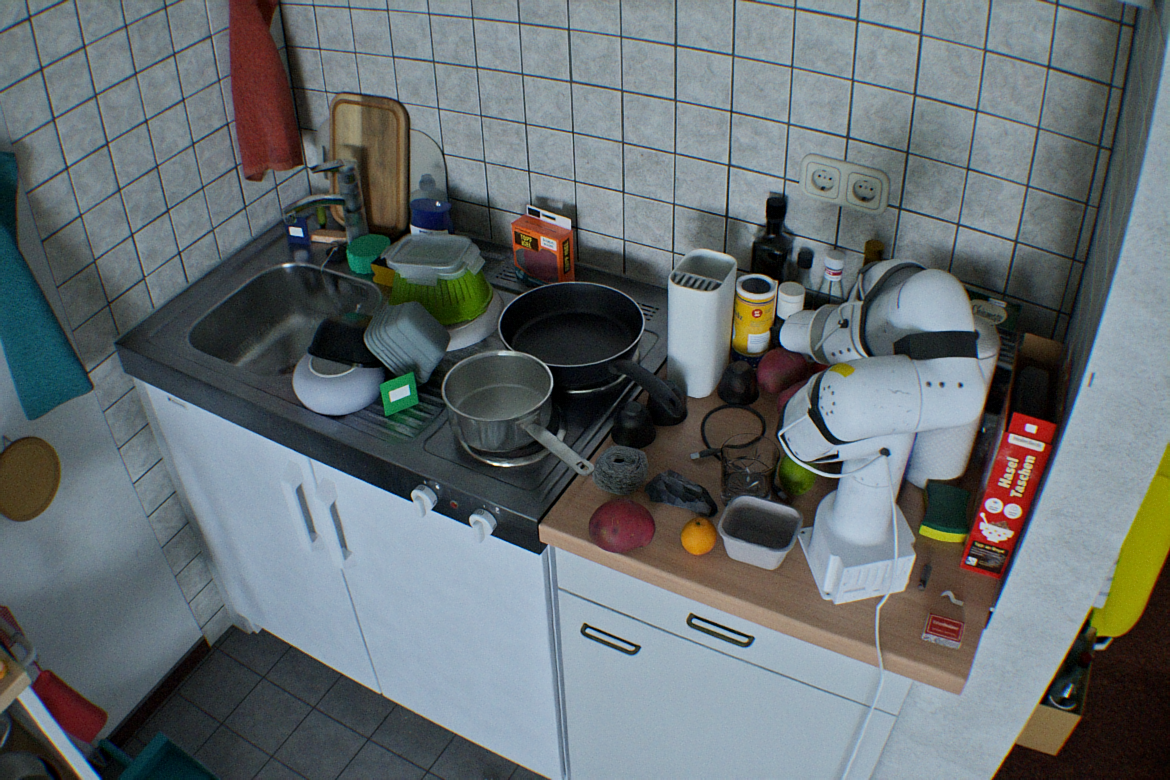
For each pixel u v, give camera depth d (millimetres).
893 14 1302
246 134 1889
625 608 1432
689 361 1544
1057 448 1053
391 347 1580
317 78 1963
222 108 1854
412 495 1484
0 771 1399
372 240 1954
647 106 1621
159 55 1657
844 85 1414
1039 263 1405
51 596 1786
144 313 1840
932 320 934
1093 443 990
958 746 1404
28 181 1486
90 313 1711
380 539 1661
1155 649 2119
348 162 1891
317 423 1571
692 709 1505
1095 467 1005
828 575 1243
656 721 1581
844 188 1511
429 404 1606
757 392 1582
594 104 1672
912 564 1221
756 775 1533
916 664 1165
